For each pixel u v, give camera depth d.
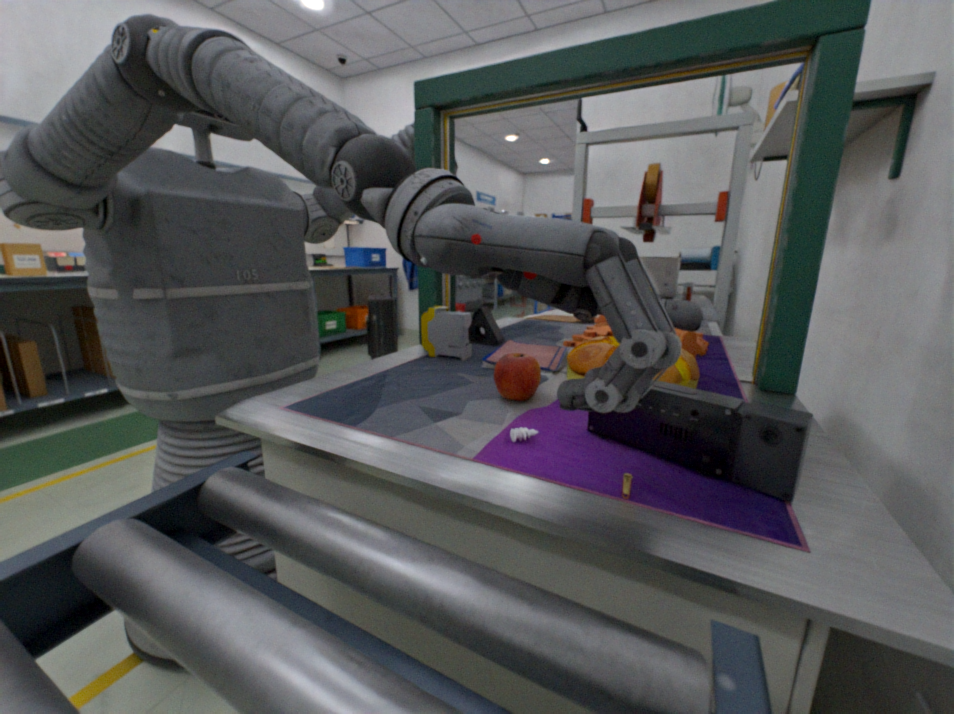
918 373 0.609
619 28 3.287
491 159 8.098
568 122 5.990
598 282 0.270
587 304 0.363
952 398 0.529
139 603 0.264
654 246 3.476
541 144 7.175
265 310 1.007
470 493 0.361
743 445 0.352
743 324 2.376
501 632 0.244
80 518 1.482
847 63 0.519
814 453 0.428
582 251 0.269
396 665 0.268
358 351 4.112
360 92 4.544
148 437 2.127
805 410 0.552
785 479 0.334
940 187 0.611
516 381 0.538
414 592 0.273
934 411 0.561
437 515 0.407
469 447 0.429
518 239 0.289
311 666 0.214
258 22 3.513
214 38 0.447
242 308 0.957
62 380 2.529
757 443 0.344
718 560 0.282
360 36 3.715
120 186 0.778
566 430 0.475
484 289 7.715
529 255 0.287
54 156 0.627
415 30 3.604
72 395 2.269
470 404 0.554
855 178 0.946
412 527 0.427
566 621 0.240
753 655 0.227
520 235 0.288
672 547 0.294
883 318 0.735
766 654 0.287
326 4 3.249
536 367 0.550
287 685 0.208
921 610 0.241
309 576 0.534
